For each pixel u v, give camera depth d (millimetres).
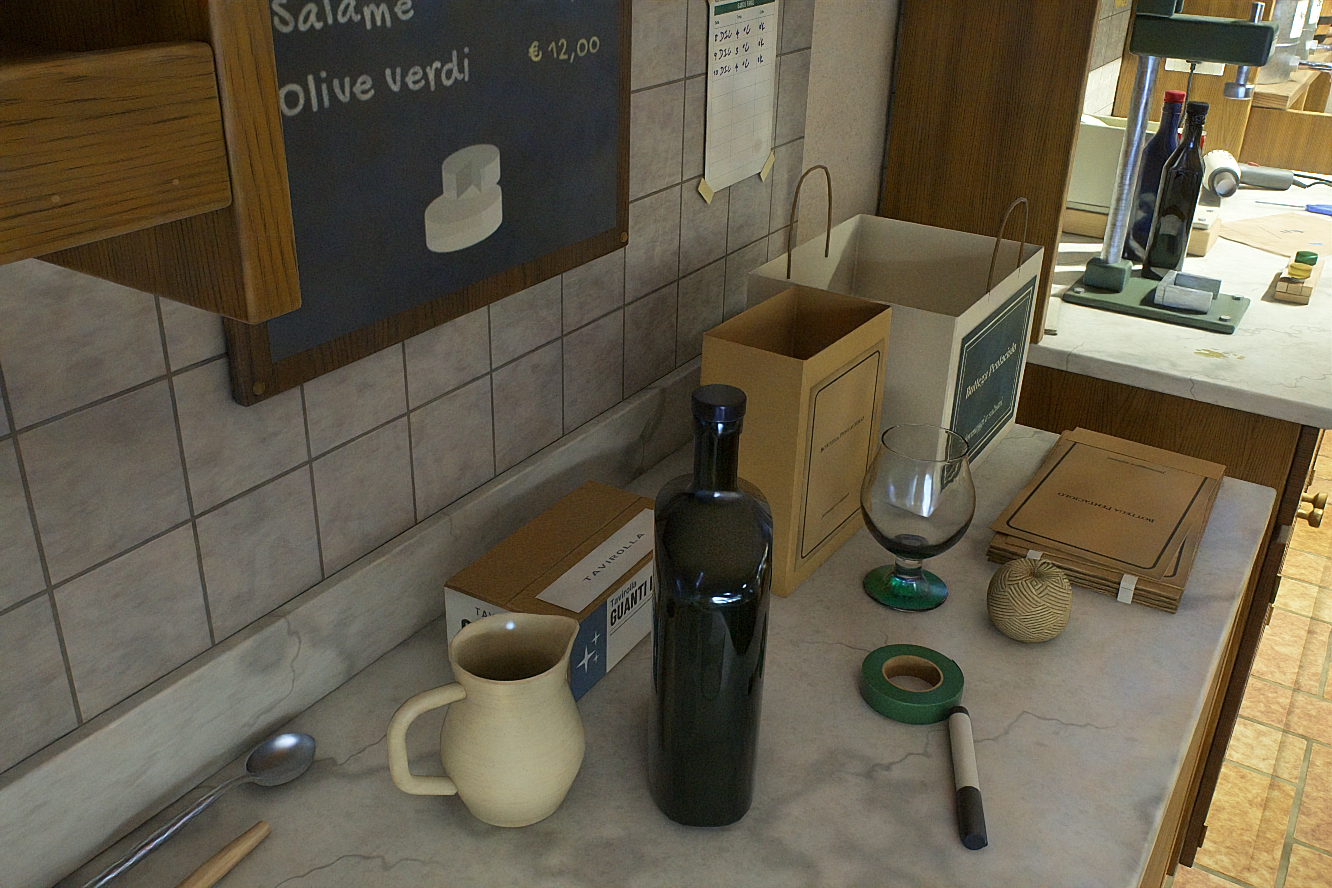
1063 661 1007
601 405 1207
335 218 820
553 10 962
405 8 826
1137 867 803
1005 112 1576
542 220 1021
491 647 829
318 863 786
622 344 1211
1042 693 968
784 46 1346
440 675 968
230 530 830
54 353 684
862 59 1556
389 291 884
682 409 1328
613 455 1224
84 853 776
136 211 432
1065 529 1159
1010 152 1591
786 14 1330
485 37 902
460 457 1031
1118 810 850
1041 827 833
